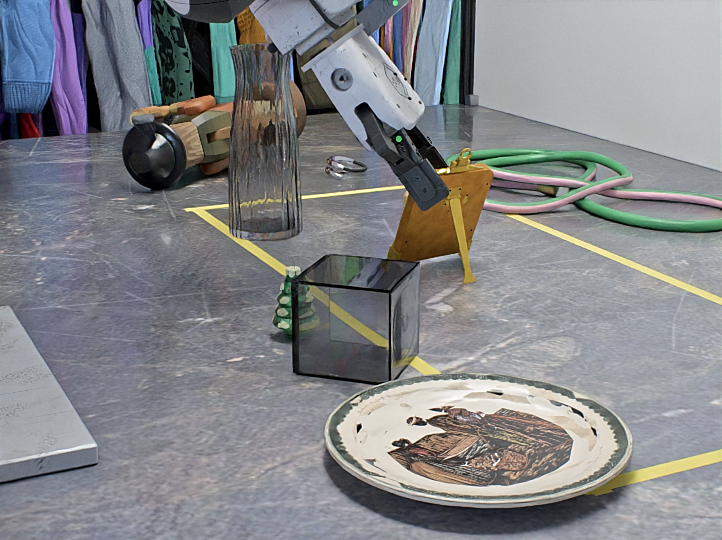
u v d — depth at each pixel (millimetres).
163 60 2101
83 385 893
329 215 1385
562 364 932
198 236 1298
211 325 1021
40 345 975
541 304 1073
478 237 1291
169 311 1056
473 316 1042
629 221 1333
